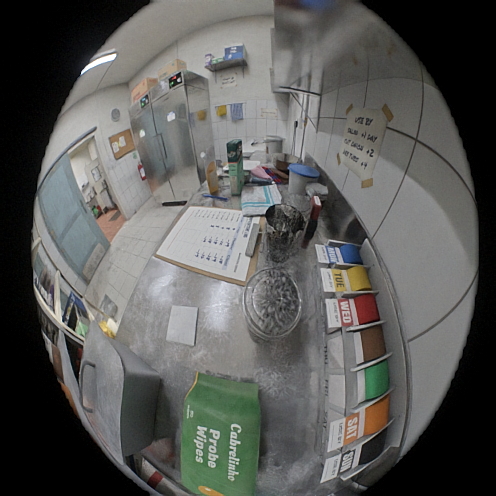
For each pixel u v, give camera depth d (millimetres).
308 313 211
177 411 99
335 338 140
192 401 91
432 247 50
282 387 139
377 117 121
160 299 217
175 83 756
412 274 88
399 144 88
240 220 366
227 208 409
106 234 1796
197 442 56
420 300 64
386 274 138
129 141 1511
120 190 1659
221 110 1562
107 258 1334
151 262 275
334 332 151
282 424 102
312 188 351
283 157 700
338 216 328
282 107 1495
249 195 435
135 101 763
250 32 617
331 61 108
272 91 1241
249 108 1574
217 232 335
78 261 671
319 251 215
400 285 112
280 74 256
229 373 152
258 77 1194
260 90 1346
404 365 51
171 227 362
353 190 269
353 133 225
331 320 141
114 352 65
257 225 338
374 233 193
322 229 355
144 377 91
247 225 352
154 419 74
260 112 1605
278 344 181
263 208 388
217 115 1620
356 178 250
